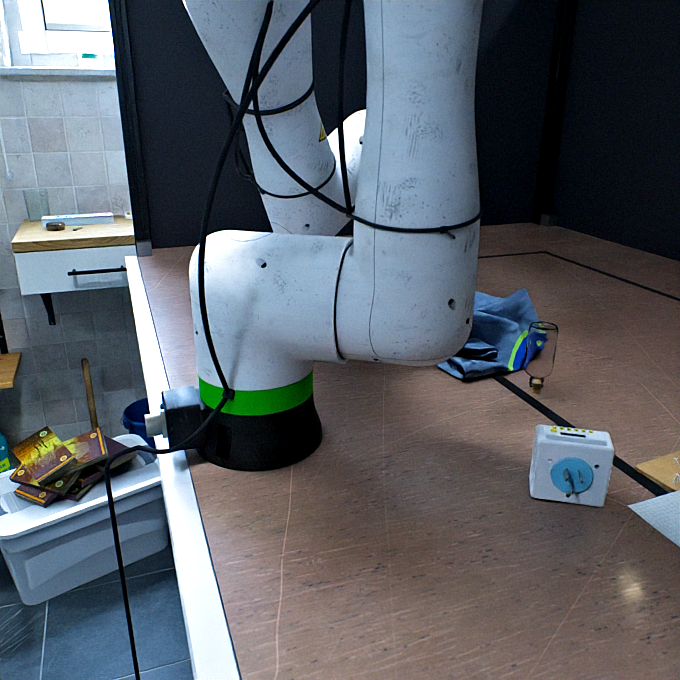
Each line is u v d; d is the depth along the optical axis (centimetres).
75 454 169.3
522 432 79.3
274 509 64.4
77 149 198.7
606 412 84.4
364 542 59.8
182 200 169.8
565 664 47.1
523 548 59.1
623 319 119.4
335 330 64.0
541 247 175.3
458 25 50.0
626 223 175.9
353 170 84.4
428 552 58.5
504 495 66.8
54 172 198.8
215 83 162.3
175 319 118.3
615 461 73.1
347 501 65.7
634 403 86.9
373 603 52.6
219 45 61.1
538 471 65.0
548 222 202.0
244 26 58.6
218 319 65.9
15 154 193.5
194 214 172.1
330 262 62.9
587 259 162.8
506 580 55.2
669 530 61.4
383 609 52.0
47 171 198.1
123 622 160.8
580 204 192.3
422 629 50.1
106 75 191.3
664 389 91.1
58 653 151.9
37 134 193.6
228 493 67.0
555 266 156.0
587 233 190.9
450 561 57.4
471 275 61.2
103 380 227.6
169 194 168.1
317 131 73.7
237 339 66.1
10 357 208.4
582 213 191.9
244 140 169.6
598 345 107.0
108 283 181.5
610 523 62.6
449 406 85.8
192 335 110.6
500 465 72.2
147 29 153.0
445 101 52.5
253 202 176.3
